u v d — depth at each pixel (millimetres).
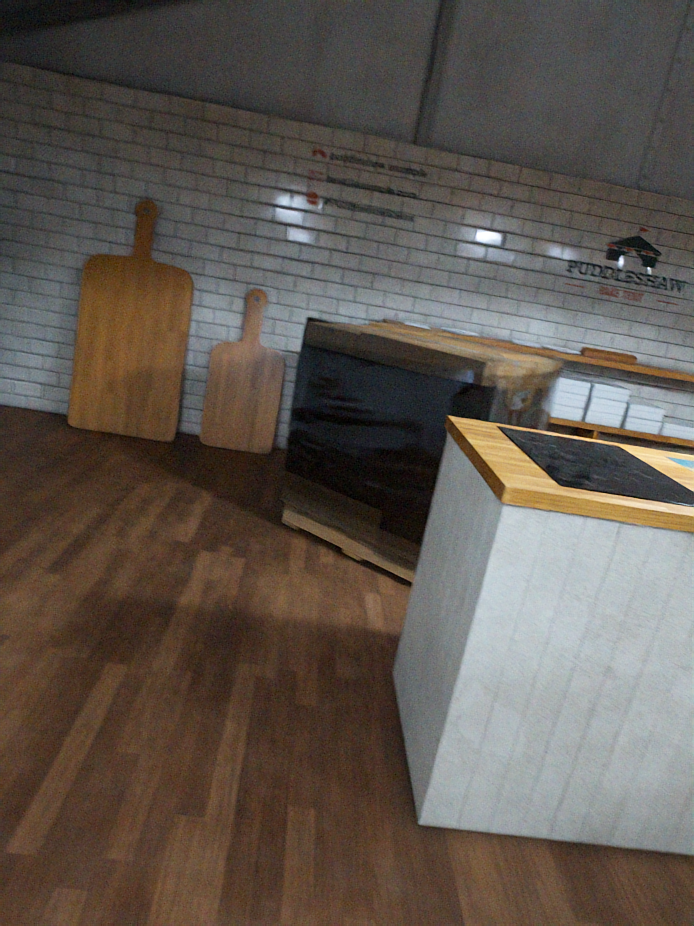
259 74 3846
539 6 3783
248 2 3730
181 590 2398
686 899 1481
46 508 2869
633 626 1391
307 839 1457
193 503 3218
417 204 3944
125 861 1330
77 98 3707
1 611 2079
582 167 4066
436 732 1518
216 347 4088
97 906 1232
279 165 3851
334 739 1782
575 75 3905
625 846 1590
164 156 3817
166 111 3744
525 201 3961
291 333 4165
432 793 1518
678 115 3987
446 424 1862
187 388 4256
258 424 4177
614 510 1290
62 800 1443
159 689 1853
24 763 1522
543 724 1466
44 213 3897
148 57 3800
